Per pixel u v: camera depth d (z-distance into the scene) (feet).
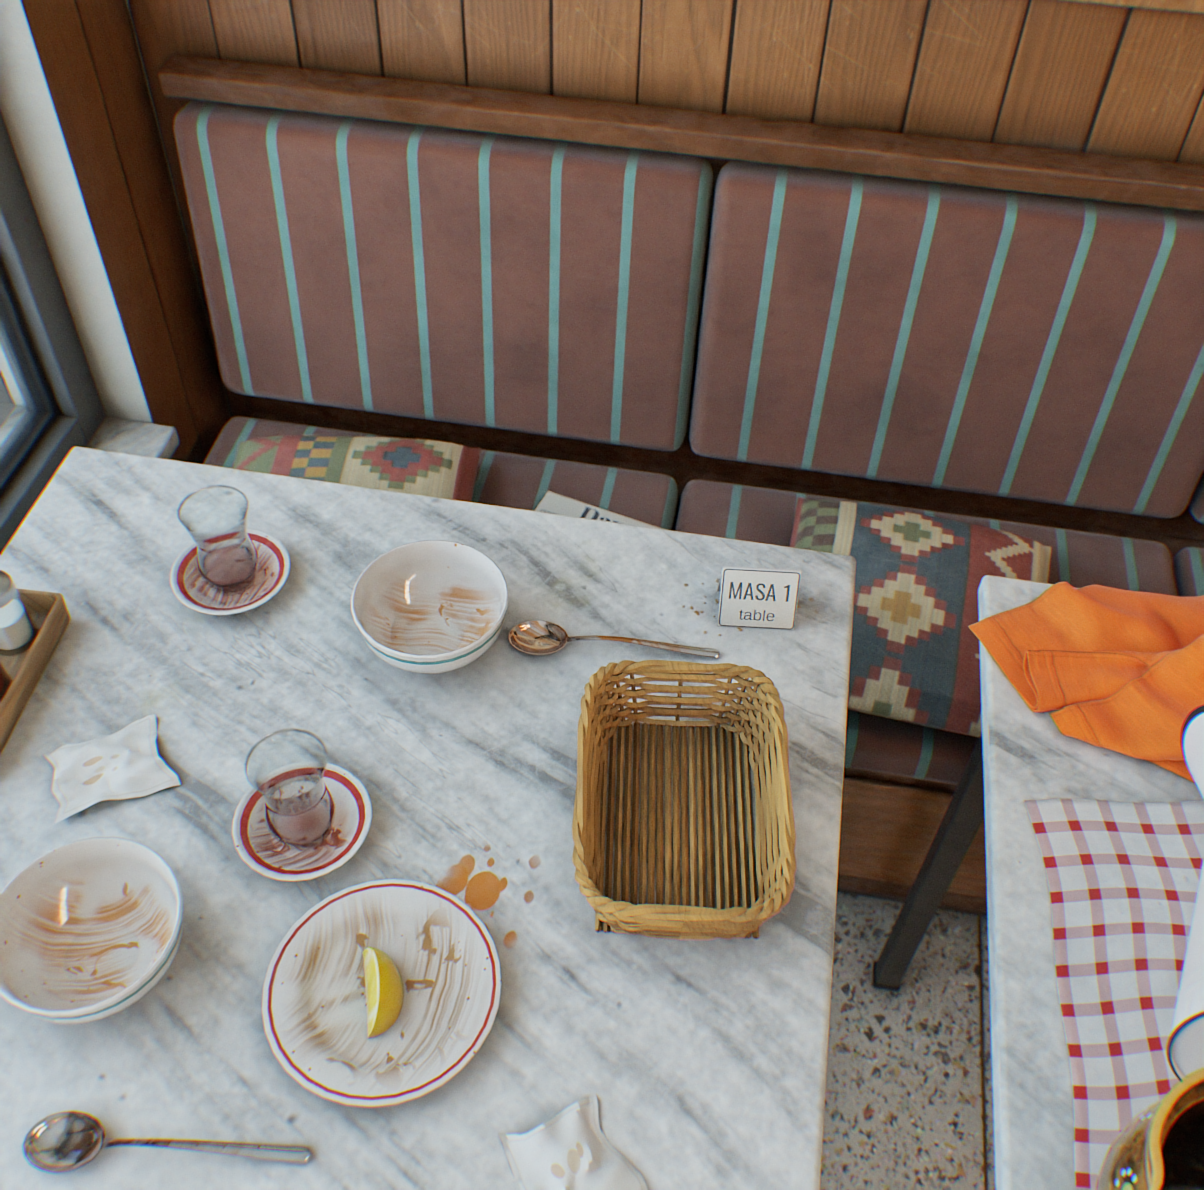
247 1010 3.014
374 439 5.419
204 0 4.810
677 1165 2.804
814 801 3.431
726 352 5.197
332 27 4.800
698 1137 2.844
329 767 3.398
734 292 5.008
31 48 4.341
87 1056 2.933
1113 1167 2.523
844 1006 5.635
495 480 5.625
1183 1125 2.709
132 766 3.410
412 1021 2.983
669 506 5.577
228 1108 2.863
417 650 3.715
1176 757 3.491
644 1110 2.881
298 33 4.841
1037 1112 2.897
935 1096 5.382
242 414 6.382
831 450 5.434
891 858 5.421
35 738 3.510
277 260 5.268
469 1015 2.968
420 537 4.048
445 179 4.894
